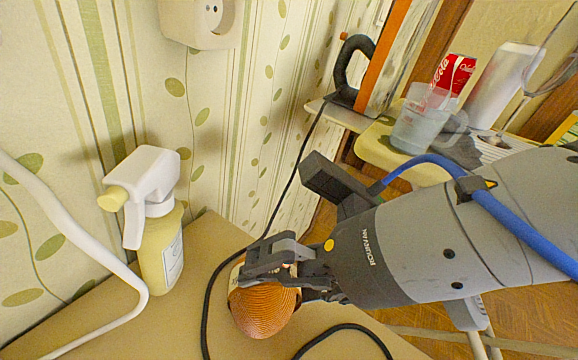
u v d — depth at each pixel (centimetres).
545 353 56.0
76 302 28.2
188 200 38.2
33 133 18.9
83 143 22.0
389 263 16.3
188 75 27.9
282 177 67.4
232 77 34.0
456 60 48.1
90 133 22.1
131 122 24.8
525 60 43.1
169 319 28.6
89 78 20.2
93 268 29.1
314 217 130.0
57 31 17.5
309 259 20.6
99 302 28.6
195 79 29.0
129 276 15.8
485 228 13.2
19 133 18.3
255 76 38.0
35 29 16.6
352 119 44.9
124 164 20.1
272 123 49.2
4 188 19.0
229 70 32.9
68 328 26.2
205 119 33.3
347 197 24.5
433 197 15.9
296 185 81.4
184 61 26.7
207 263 35.3
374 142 36.3
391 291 16.7
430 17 37.7
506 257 12.8
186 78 27.9
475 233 13.4
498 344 61.2
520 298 131.7
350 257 18.3
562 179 11.6
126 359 25.1
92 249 11.6
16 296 23.4
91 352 25.0
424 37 41.5
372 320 33.3
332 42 55.0
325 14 47.0
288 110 52.4
